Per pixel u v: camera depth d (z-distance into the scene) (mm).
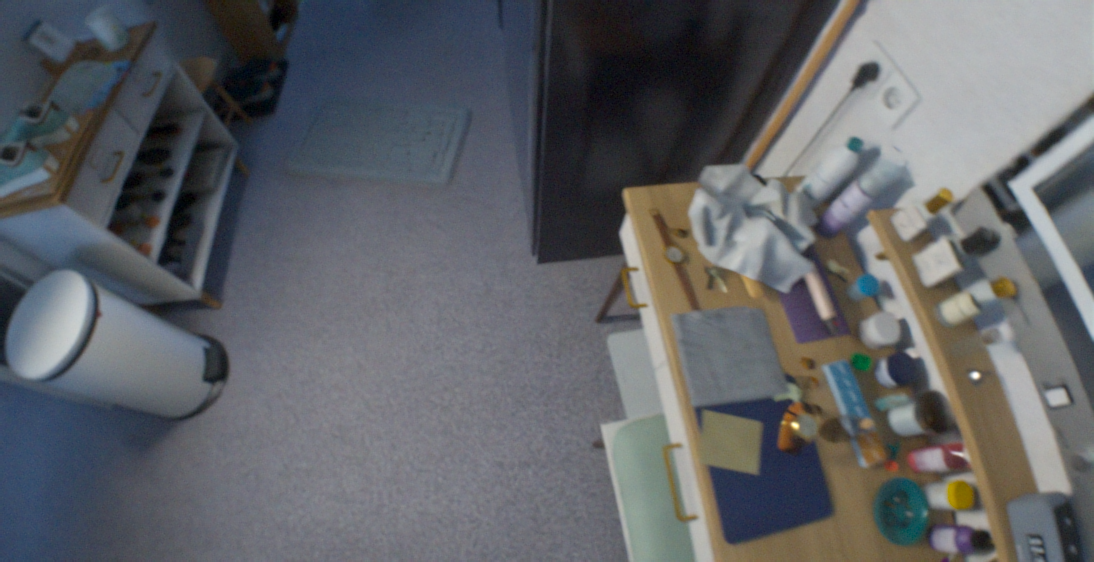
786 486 591
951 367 511
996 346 509
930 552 534
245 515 1176
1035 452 437
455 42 2215
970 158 528
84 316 853
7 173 731
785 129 977
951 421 552
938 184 593
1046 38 375
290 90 2042
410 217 1691
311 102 1998
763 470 603
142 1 1439
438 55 2161
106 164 967
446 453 1295
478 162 1825
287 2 2256
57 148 842
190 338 1297
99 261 1054
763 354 688
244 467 1244
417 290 1547
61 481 1156
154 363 1084
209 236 1444
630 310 1526
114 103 991
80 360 850
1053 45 369
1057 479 398
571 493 1248
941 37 534
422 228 1668
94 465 1197
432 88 2040
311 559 1132
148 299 1305
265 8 1971
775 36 795
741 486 593
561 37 762
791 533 563
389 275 1573
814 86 852
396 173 1770
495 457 1293
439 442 1309
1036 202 410
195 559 1099
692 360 683
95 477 1179
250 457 1260
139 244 1142
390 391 1379
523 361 1435
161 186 1274
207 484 1210
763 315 723
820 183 773
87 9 1154
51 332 818
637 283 868
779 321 720
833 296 741
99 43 1076
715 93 930
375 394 1372
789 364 685
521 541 1182
